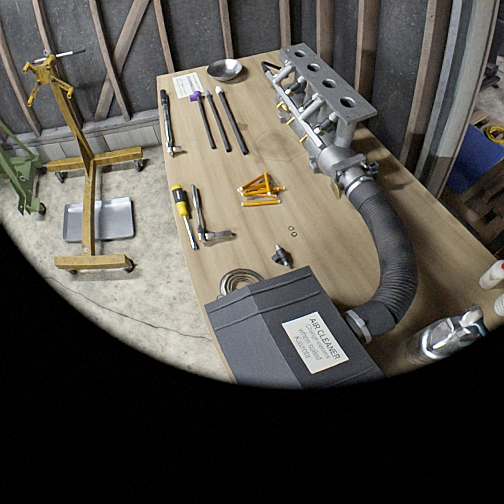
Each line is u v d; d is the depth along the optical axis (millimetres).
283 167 869
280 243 632
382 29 1398
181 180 807
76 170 1726
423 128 1194
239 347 303
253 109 1126
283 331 319
